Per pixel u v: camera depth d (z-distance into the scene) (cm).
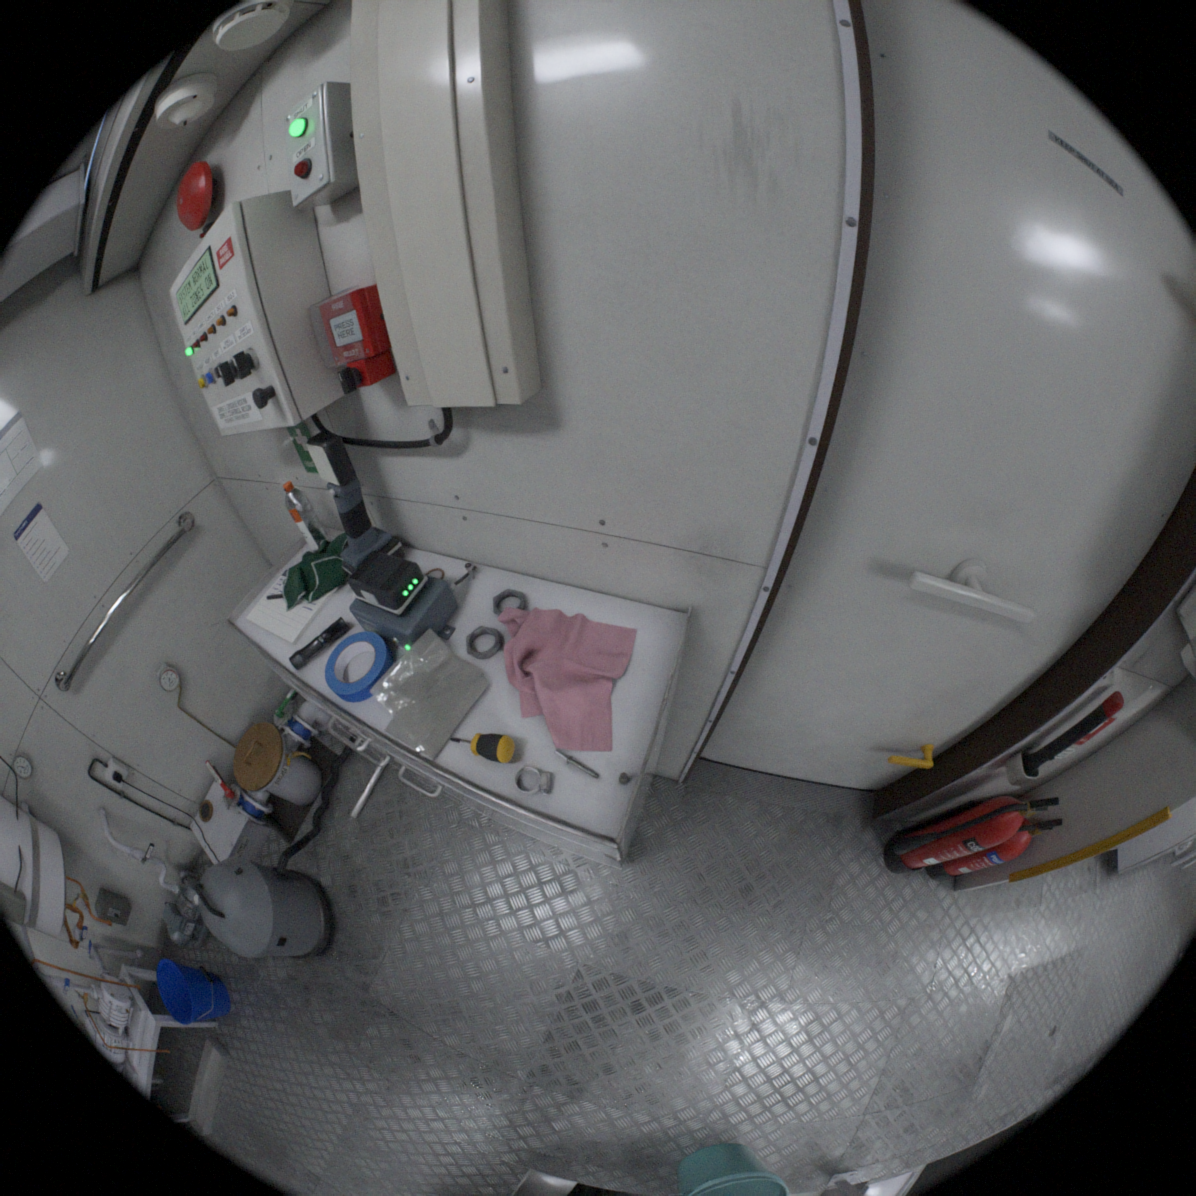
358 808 113.1
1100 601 30.9
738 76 10.7
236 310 26.9
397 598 50.6
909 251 21.7
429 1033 58.5
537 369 38.5
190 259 20.2
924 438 35.5
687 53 9.8
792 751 102.6
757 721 95.8
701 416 37.3
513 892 98.8
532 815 38.0
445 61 9.5
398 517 69.0
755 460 38.6
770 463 38.1
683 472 43.0
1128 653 23.7
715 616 58.4
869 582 53.8
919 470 38.5
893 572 50.6
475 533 64.2
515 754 45.1
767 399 33.3
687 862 104.4
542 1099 43.9
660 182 21.1
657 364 34.8
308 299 33.5
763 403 33.8
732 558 49.3
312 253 30.0
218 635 107.1
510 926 90.4
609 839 37.6
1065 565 32.9
